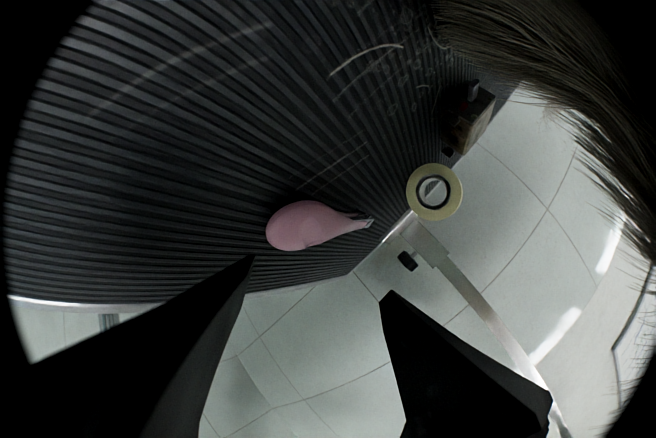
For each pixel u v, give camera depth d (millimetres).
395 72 69
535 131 240
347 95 68
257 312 529
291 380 444
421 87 86
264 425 385
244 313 558
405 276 357
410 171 168
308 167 88
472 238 306
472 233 307
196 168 51
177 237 63
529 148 251
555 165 217
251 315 541
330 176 103
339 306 411
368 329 374
